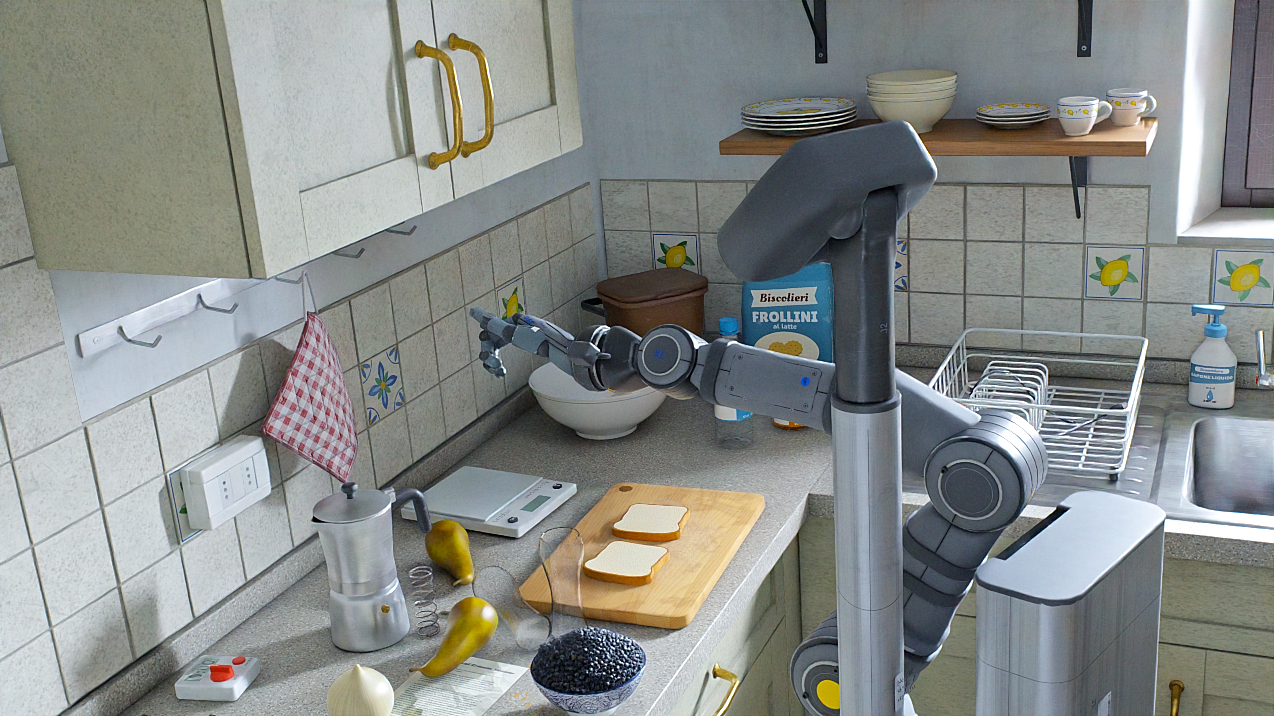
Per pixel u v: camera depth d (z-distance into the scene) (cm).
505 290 239.2
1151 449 212.8
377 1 149.4
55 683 152.1
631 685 149.0
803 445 223.2
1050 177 236.3
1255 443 220.9
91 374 155.2
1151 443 215.0
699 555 184.5
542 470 221.1
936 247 247.2
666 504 200.8
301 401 179.1
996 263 243.8
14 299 143.6
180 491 168.2
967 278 246.8
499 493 207.5
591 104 266.0
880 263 98.0
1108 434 213.2
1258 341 219.6
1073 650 105.9
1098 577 107.1
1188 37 221.5
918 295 251.4
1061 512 121.0
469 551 188.5
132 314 159.7
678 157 262.7
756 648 197.1
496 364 138.5
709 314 269.7
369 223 149.4
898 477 103.8
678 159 262.8
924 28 236.7
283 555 188.1
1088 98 216.7
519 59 179.0
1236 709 193.6
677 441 228.8
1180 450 210.0
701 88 256.1
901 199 98.0
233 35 127.7
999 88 234.8
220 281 173.1
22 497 146.3
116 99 134.3
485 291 232.9
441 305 220.4
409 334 212.4
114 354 158.1
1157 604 118.1
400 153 155.4
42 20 134.9
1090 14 224.9
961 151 218.4
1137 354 239.1
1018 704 108.6
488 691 159.1
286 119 135.4
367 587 167.9
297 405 178.7
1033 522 192.6
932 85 221.4
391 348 208.2
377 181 150.3
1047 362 245.1
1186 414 223.6
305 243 139.4
